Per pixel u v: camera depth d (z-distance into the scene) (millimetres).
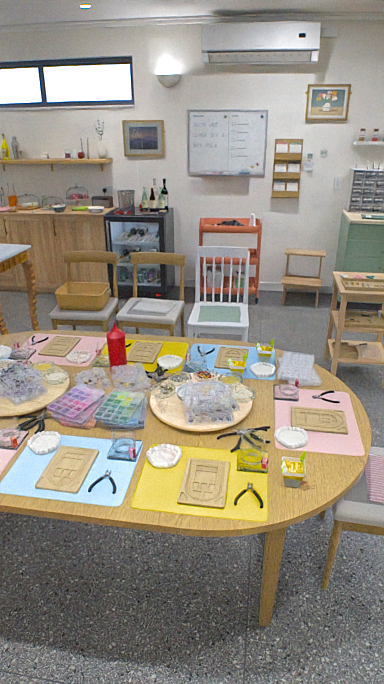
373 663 1632
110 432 1662
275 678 1595
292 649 1686
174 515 1316
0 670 1617
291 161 4515
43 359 2155
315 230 4785
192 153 4621
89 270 4892
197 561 2039
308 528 2197
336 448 1571
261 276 5092
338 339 3194
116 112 4568
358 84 4144
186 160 4673
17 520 2248
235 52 4010
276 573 1608
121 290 4877
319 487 1409
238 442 1575
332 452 1553
